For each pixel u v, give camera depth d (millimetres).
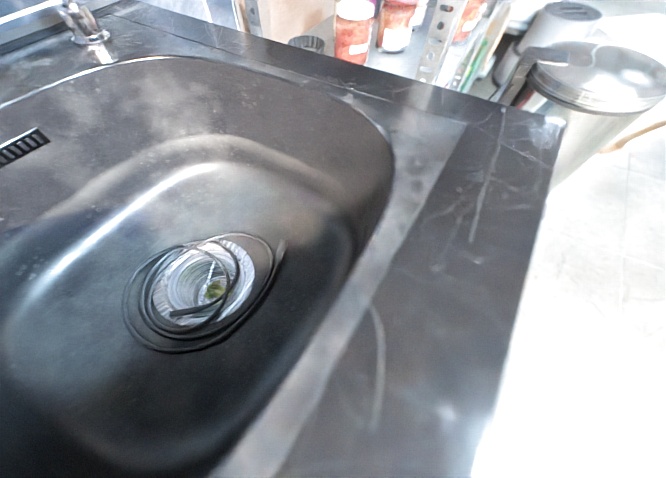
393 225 218
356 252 398
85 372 336
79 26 350
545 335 1014
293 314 377
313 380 160
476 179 245
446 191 237
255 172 493
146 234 444
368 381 159
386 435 146
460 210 226
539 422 875
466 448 144
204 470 259
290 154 423
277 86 342
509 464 820
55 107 330
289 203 475
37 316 366
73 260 406
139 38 379
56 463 252
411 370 162
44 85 316
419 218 221
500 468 814
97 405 316
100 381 331
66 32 383
